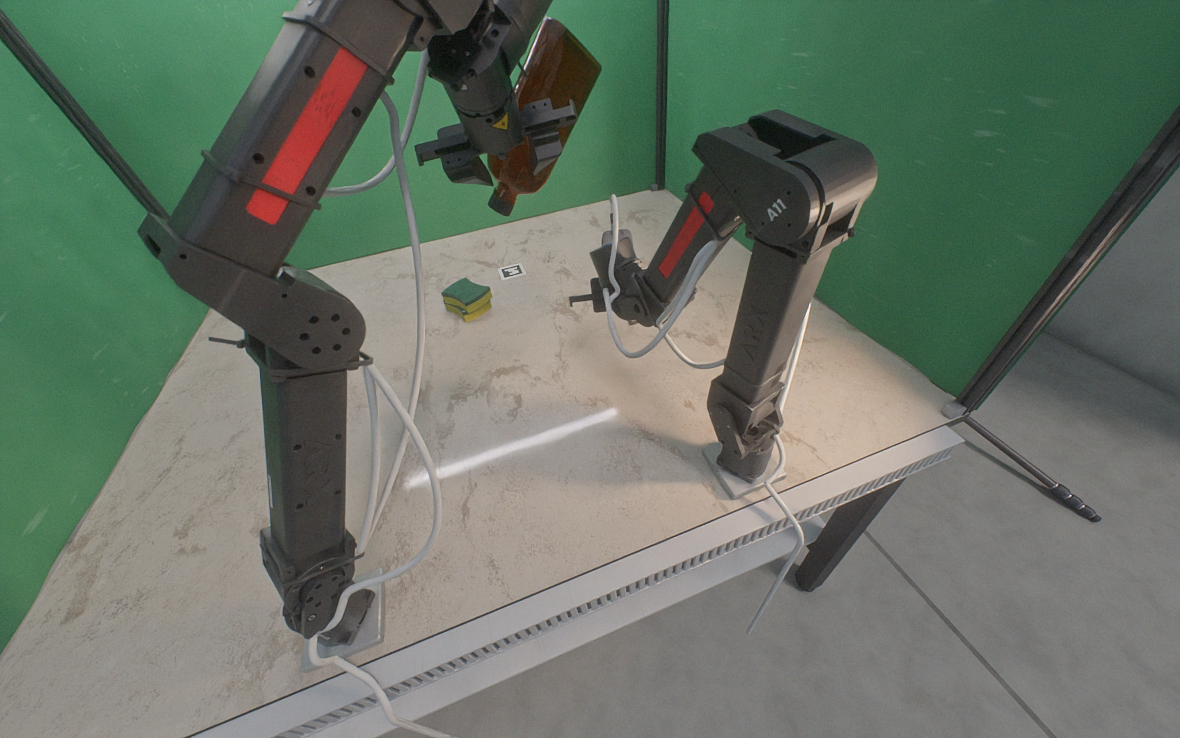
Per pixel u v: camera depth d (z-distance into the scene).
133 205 0.898
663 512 0.544
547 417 0.679
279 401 0.312
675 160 1.215
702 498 0.553
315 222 1.072
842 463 0.572
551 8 0.964
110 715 0.436
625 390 0.707
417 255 0.376
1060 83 0.433
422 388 0.755
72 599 0.530
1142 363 1.515
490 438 0.658
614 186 1.285
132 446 0.715
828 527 0.931
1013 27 0.452
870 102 0.627
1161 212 1.366
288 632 0.479
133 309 0.815
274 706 0.432
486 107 0.354
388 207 1.110
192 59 0.825
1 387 0.568
